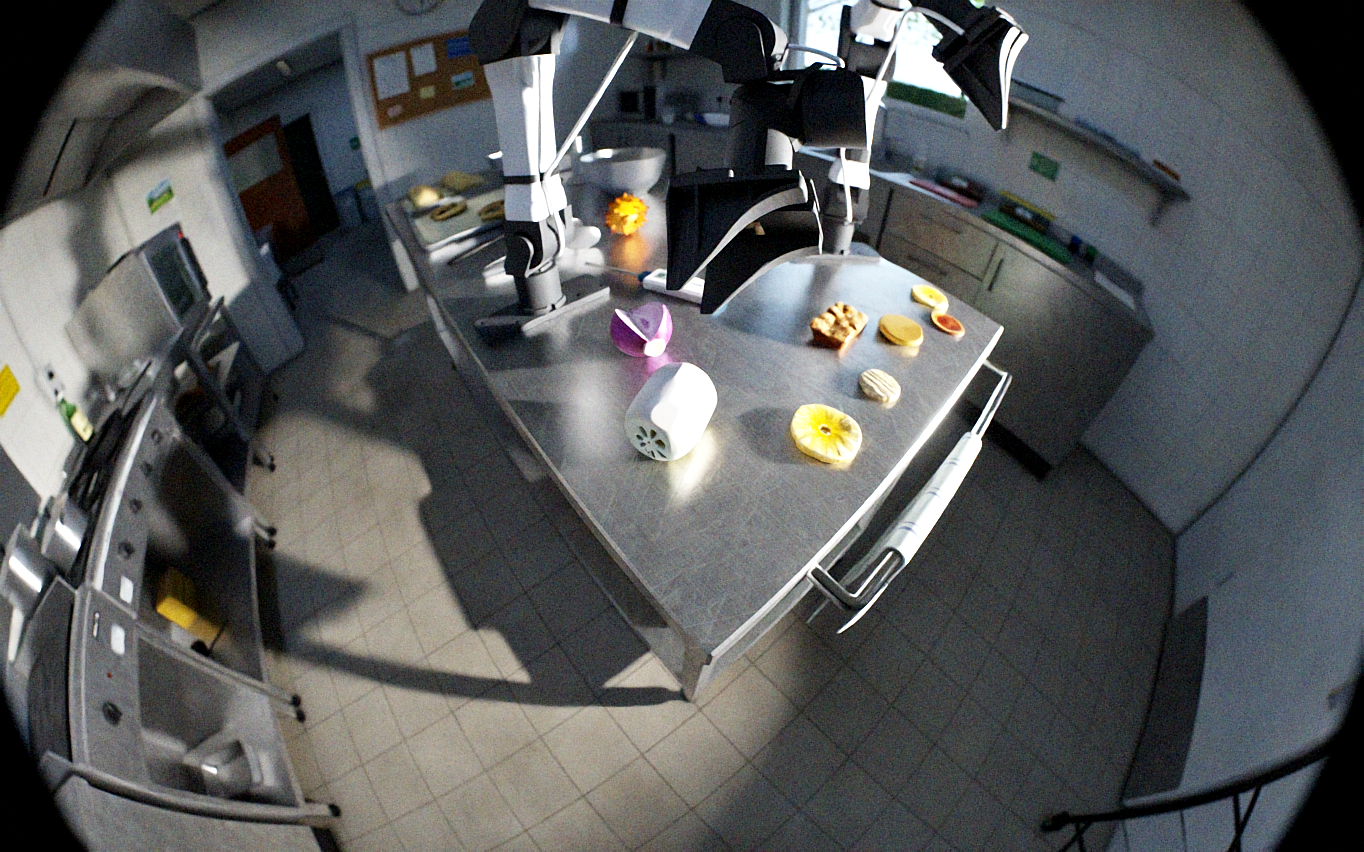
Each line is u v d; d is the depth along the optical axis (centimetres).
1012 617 106.7
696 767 86.5
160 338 73.5
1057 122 82.9
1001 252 115.0
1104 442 146.9
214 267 130.1
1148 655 81.5
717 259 34.6
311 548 120.6
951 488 37.5
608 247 70.1
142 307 59.6
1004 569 119.0
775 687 100.6
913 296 61.1
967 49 20.3
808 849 69.2
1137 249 92.5
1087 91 70.5
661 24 22.3
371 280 280.8
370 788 70.3
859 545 129.2
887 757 84.1
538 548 128.4
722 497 35.3
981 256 122.8
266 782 48.2
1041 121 99.5
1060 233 122.7
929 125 146.3
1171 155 52.7
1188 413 95.2
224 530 96.7
